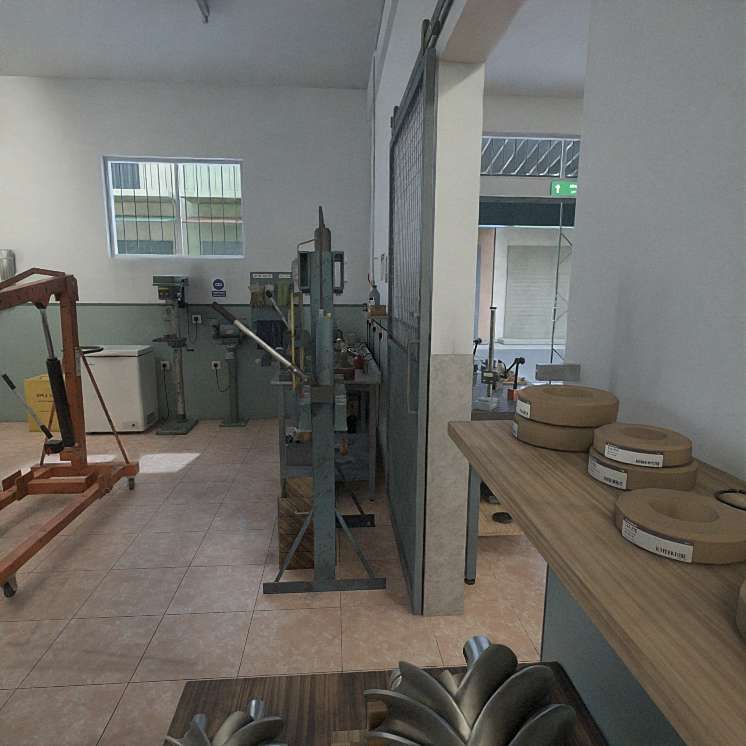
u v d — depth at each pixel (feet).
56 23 12.768
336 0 11.652
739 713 0.721
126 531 10.048
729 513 1.209
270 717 2.013
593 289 2.536
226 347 17.206
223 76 15.931
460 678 2.103
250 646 6.869
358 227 17.678
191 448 15.189
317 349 7.109
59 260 17.091
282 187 17.243
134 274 17.363
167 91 16.436
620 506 1.256
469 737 1.788
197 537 9.829
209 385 18.248
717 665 0.812
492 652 2.065
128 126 16.528
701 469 1.694
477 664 2.026
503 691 1.867
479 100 6.287
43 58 14.752
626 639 0.889
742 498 1.462
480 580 8.455
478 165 6.425
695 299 1.821
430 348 6.844
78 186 16.729
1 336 17.378
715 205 1.722
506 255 43.444
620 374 2.302
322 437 7.646
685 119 1.866
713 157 1.730
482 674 2.000
